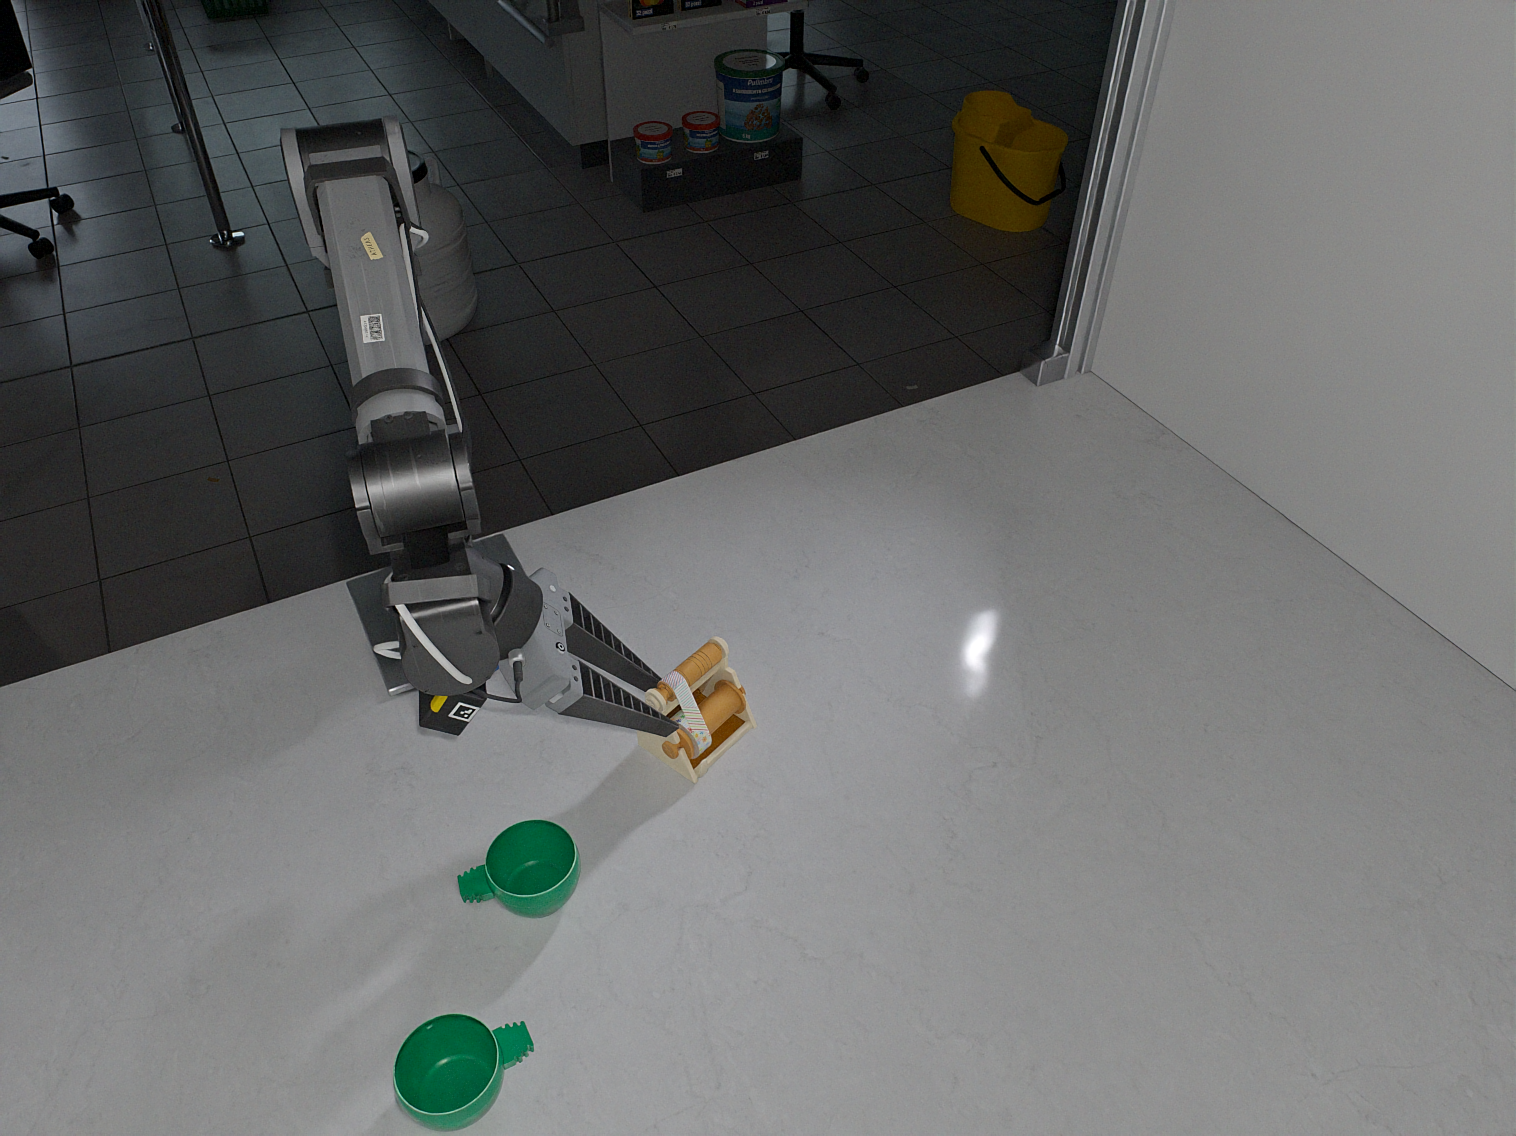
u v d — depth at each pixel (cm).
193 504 253.0
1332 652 105.2
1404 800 93.0
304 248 341.4
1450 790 93.8
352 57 463.0
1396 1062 77.1
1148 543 116.3
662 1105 75.0
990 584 111.8
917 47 473.1
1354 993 80.8
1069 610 109.2
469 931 84.2
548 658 79.4
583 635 87.4
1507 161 88.2
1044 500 121.3
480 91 435.0
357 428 72.5
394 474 69.4
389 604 67.5
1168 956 82.9
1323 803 92.8
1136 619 108.3
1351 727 98.7
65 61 461.4
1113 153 119.6
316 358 296.7
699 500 121.1
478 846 89.6
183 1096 75.1
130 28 491.3
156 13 300.0
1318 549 115.8
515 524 248.3
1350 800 93.0
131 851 89.0
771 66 353.5
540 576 84.9
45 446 268.6
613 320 311.0
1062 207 363.4
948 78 446.9
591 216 357.4
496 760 95.8
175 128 407.1
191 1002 80.0
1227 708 100.2
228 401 282.4
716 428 274.5
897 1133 73.7
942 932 84.3
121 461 264.4
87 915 84.9
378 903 85.9
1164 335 126.8
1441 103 91.4
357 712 99.5
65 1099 74.9
